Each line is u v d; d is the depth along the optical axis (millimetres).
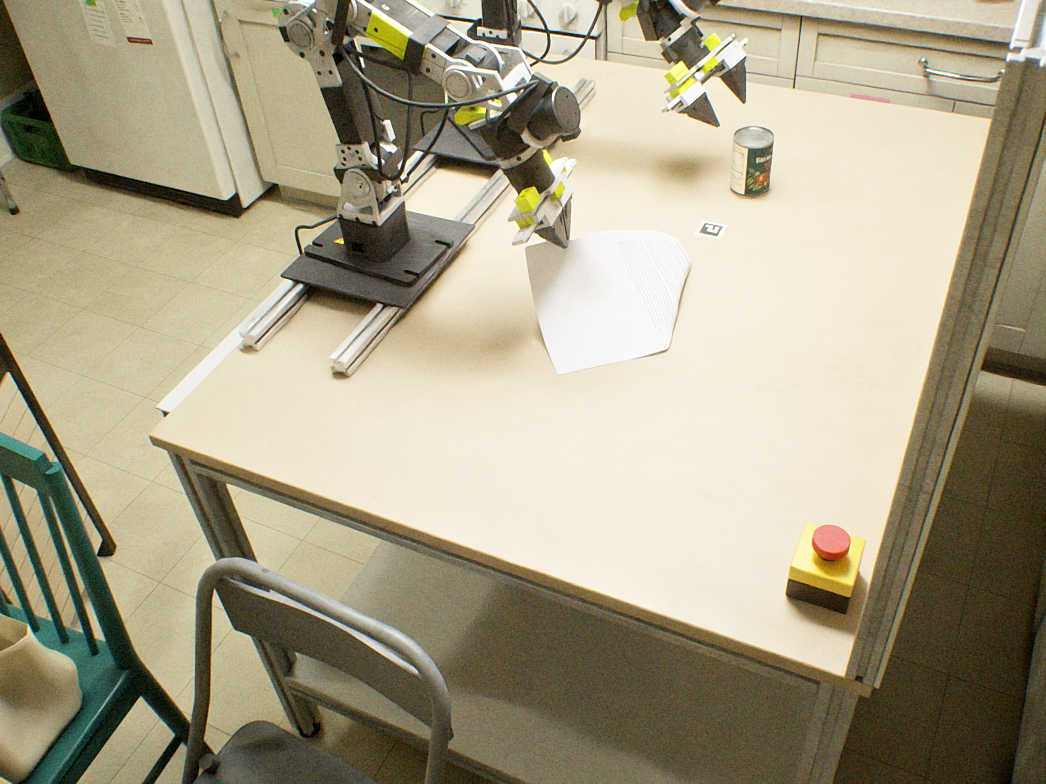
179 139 3145
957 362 742
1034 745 1568
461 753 1662
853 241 1606
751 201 1709
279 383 1453
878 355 1407
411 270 1553
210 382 1465
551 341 1466
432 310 1552
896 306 1482
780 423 1325
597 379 1412
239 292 3040
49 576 2038
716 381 1392
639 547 1193
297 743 1454
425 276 1556
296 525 2353
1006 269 677
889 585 939
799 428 1316
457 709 1721
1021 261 2302
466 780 1870
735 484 1254
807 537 1119
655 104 1981
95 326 2969
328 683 1775
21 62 3724
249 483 1381
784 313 1488
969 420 2445
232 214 3365
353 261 1581
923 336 1429
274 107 3074
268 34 2895
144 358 2843
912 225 1627
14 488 1435
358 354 1457
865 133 1847
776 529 1198
